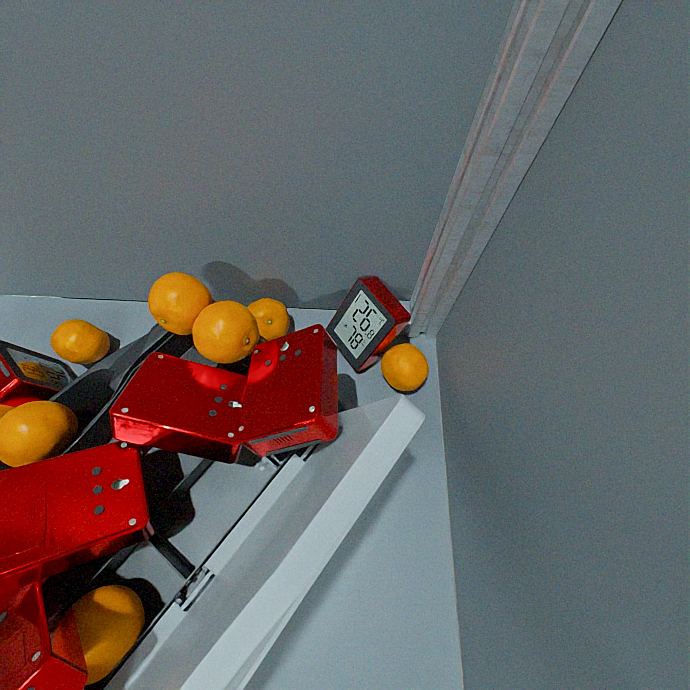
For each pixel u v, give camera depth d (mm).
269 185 333
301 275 455
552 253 230
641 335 159
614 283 176
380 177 321
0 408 409
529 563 242
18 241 414
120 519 257
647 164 160
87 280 480
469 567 347
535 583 234
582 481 193
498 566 287
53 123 286
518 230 277
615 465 171
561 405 214
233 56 240
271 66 245
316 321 517
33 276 475
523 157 255
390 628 368
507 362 286
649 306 156
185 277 342
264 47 235
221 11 219
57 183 338
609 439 175
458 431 396
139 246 415
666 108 151
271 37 230
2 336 491
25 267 458
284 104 267
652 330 154
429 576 388
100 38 233
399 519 411
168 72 250
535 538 236
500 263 307
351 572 387
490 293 325
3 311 508
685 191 141
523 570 249
